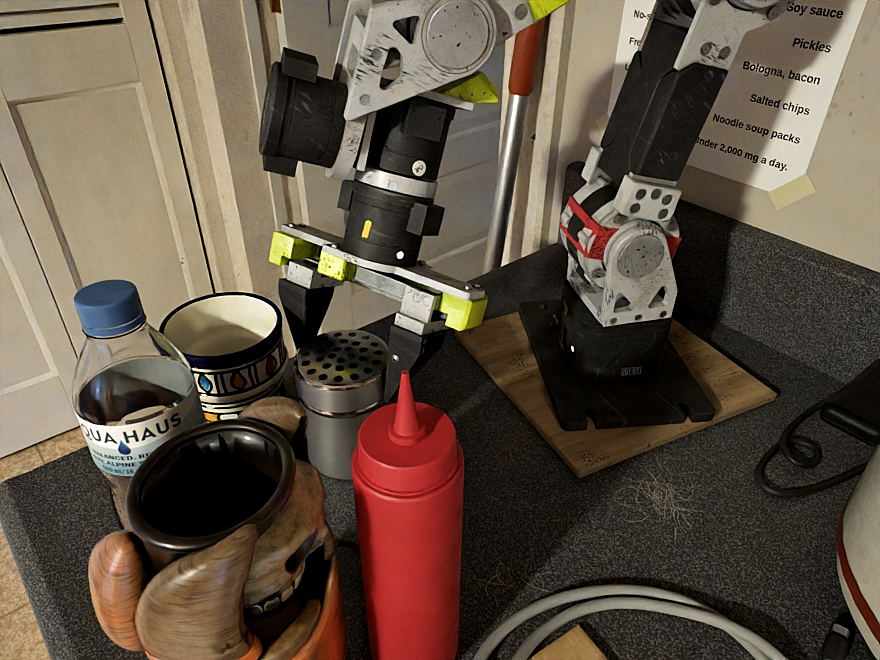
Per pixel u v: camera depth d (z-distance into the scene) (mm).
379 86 399
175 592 248
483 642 406
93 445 359
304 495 297
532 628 414
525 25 405
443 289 441
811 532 476
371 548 323
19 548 461
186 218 1767
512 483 508
